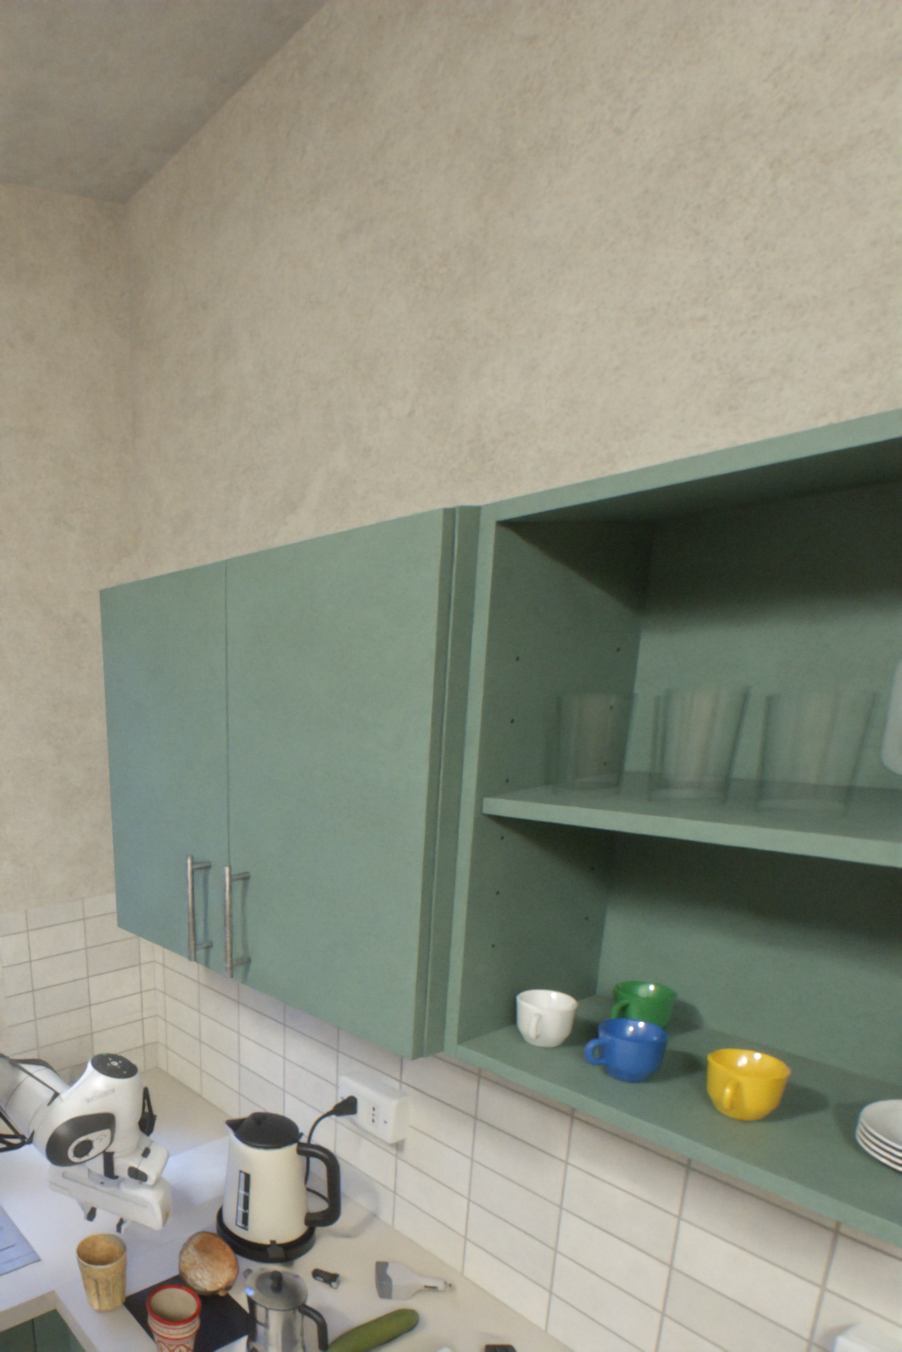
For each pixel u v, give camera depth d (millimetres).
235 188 1417
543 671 914
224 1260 1412
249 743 1152
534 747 936
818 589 823
